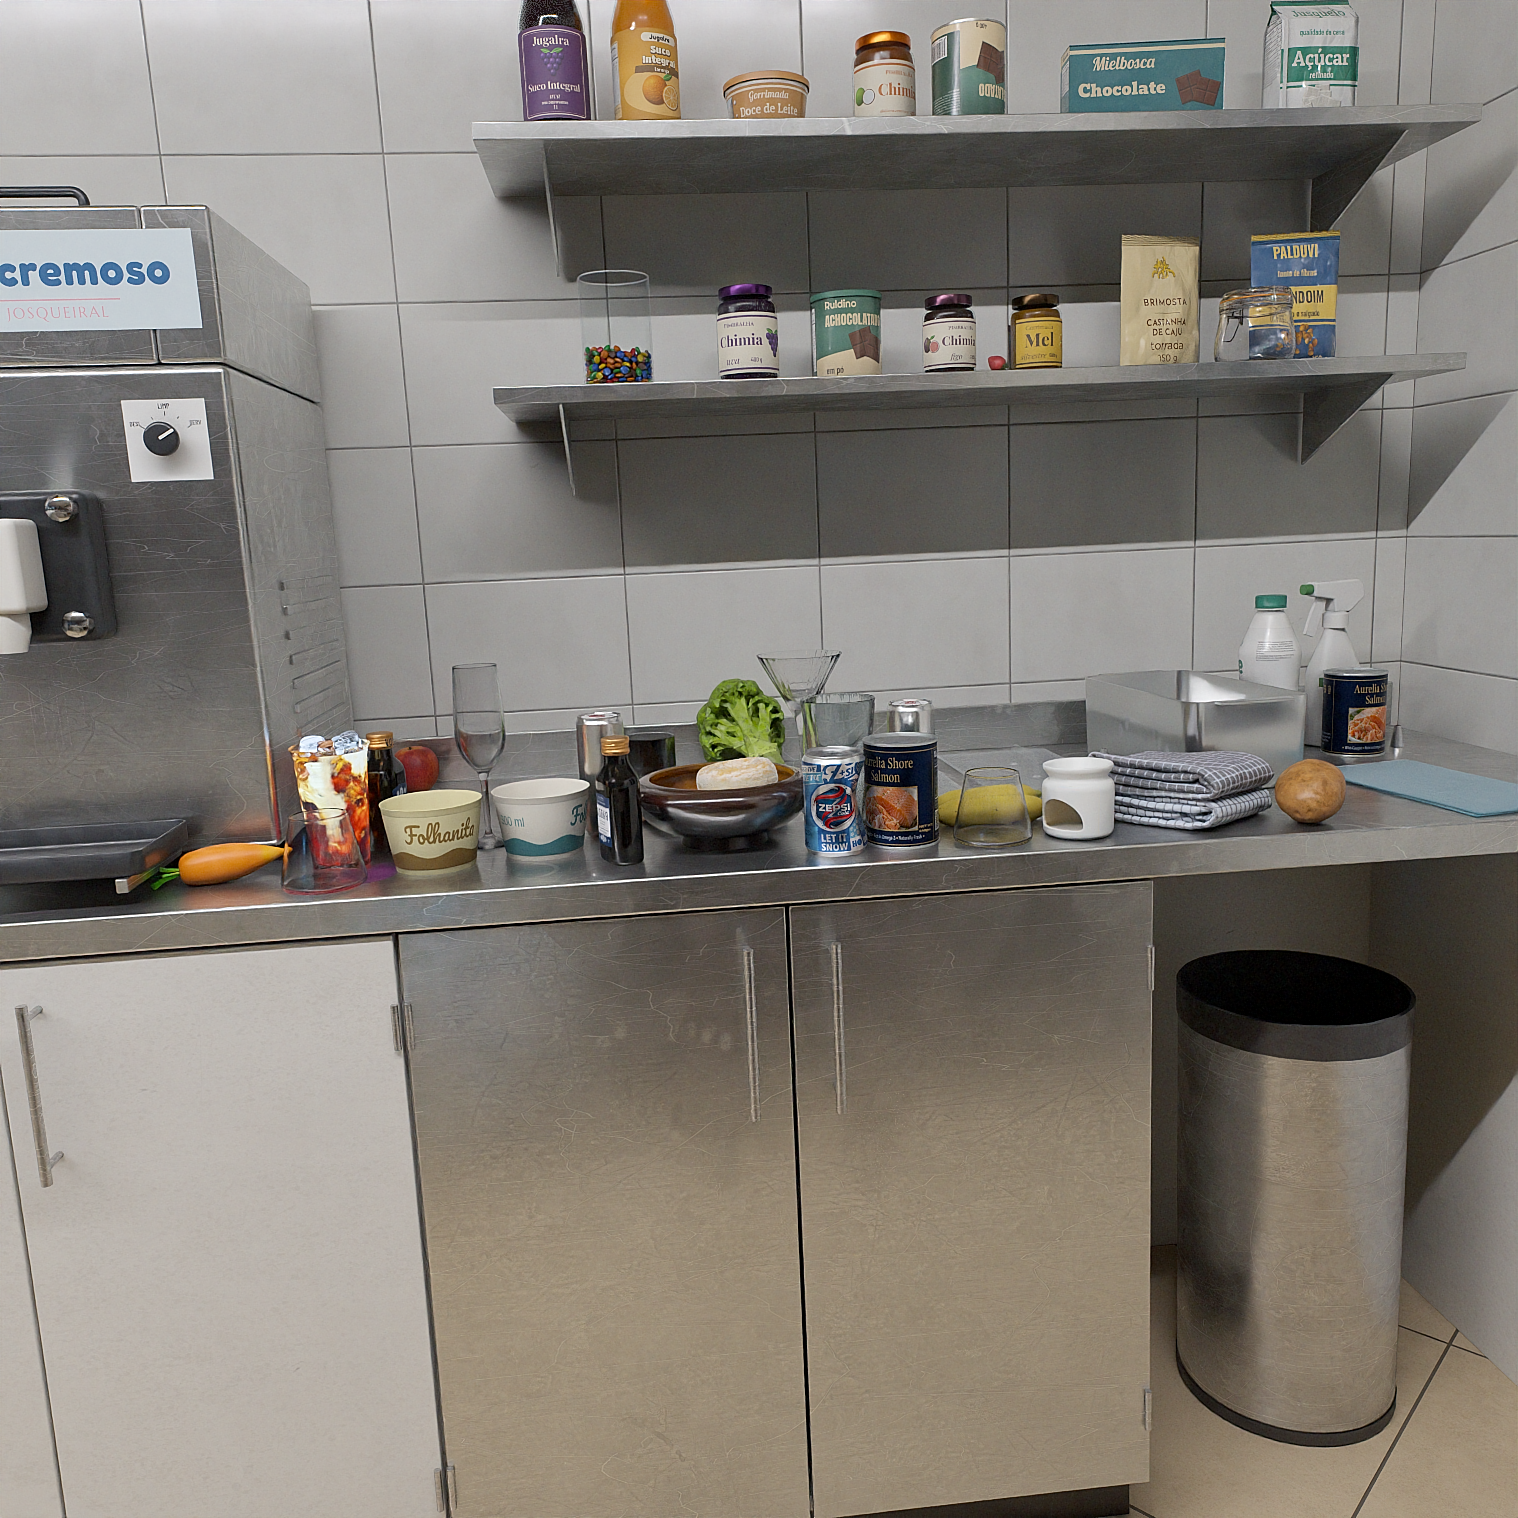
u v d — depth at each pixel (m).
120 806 1.439
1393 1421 1.775
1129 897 1.410
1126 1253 1.484
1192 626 2.030
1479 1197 1.889
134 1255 1.362
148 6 1.733
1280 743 1.624
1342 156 1.804
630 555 1.921
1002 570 1.983
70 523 1.336
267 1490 1.424
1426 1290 2.036
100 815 1.438
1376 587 2.050
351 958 1.332
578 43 1.649
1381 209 1.948
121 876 1.299
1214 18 1.876
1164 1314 2.026
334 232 1.803
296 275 1.807
